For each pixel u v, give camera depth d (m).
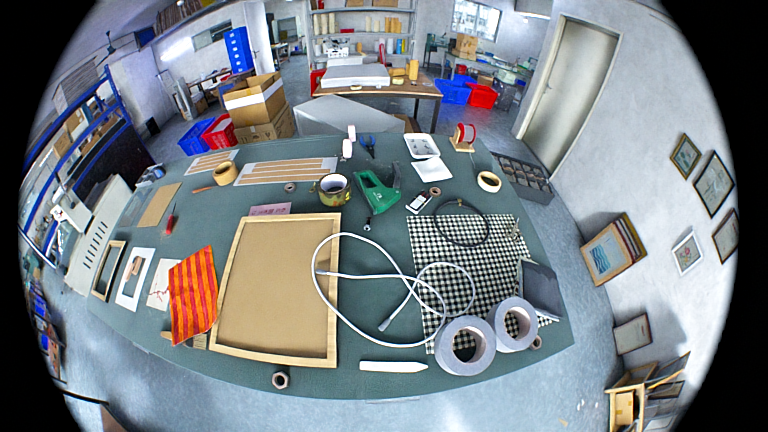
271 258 0.494
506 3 3.067
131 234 0.520
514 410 0.817
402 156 0.776
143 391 0.598
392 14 3.091
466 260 0.522
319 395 0.330
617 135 1.003
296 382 0.342
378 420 0.855
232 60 2.868
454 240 0.558
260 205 0.618
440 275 0.497
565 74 1.472
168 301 0.400
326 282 0.466
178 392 0.731
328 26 2.856
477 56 3.173
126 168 1.266
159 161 2.362
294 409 0.859
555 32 1.238
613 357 0.838
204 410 0.718
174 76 3.072
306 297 0.442
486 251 0.538
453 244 0.550
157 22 1.308
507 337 0.358
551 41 1.380
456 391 0.946
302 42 6.800
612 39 0.587
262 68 3.326
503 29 3.824
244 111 1.671
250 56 3.093
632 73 0.555
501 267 0.509
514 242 0.552
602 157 1.256
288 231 0.544
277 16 5.498
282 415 0.824
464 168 0.751
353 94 1.503
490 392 0.919
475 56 2.932
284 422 0.798
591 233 1.498
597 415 0.571
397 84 1.625
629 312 0.888
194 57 2.918
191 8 1.543
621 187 1.073
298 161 0.749
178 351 0.326
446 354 0.346
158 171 0.699
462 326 0.378
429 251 0.537
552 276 0.478
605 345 0.931
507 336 0.359
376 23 2.753
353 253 0.530
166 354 0.310
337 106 1.281
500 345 0.361
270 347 0.368
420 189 0.672
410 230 0.574
